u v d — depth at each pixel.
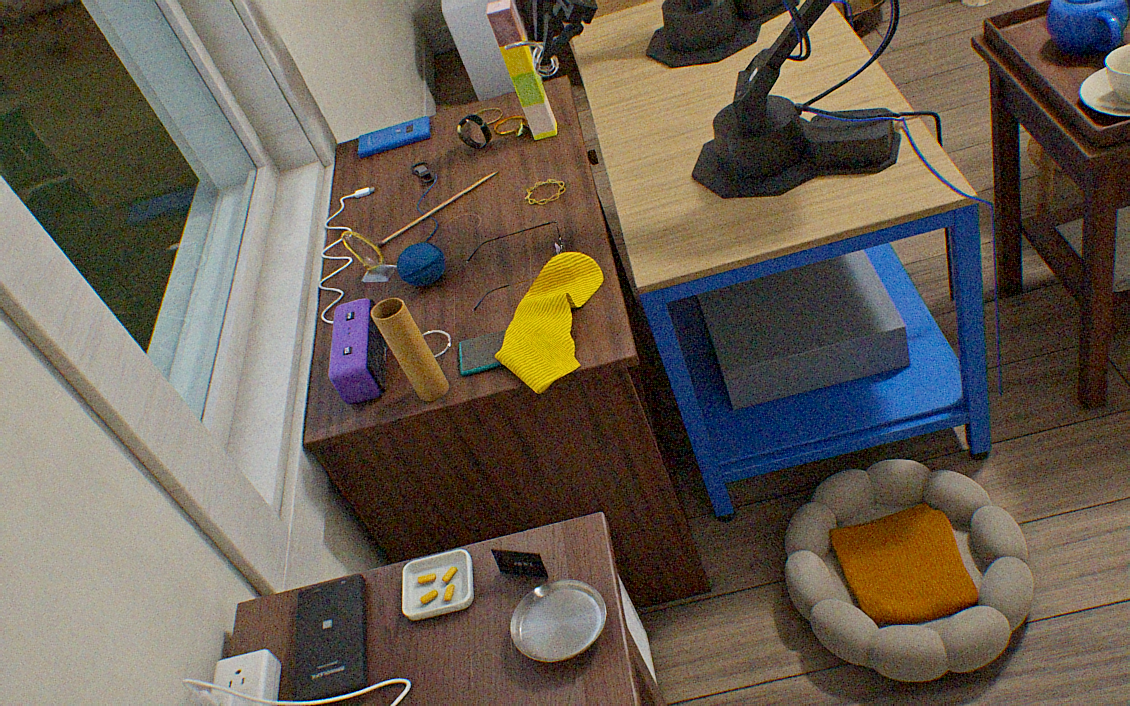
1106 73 1.583
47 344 0.978
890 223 1.490
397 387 1.501
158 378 1.143
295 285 1.733
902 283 2.025
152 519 1.082
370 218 1.864
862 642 1.574
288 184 1.999
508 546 1.103
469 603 1.055
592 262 1.558
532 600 1.026
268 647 1.092
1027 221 2.026
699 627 1.769
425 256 1.628
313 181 1.980
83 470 0.993
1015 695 1.543
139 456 1.086
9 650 0.827
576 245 1.634
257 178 1.953
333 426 1.477
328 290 1.732
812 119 1.623
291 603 1.127
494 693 0.979
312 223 1.879
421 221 1.810
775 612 1.751
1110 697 1.505
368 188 1.929
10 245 0.958
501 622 1.035
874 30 3.036
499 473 1.560
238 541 1.207
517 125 1.964
